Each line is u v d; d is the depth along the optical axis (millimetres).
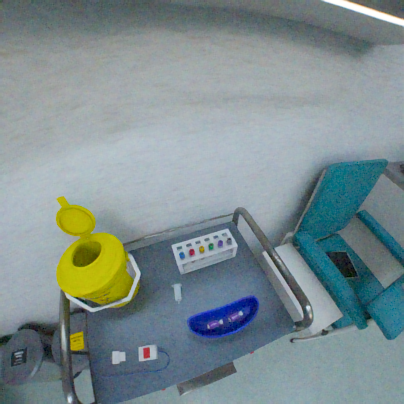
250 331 440
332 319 633
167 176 475
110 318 445
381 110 514
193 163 473
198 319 444
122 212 511
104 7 171
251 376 1003
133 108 309
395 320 466
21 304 636
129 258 402
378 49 329
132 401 892
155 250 576
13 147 250
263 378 996
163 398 917
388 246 764
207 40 249
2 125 216
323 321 629
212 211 669
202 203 614
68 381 276
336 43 298
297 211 923
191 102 342
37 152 284
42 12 158
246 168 557
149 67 259
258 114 417
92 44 194
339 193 656
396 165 843
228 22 230
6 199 314
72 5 162
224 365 420
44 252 493
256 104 392
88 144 327
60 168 336
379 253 991
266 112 418
